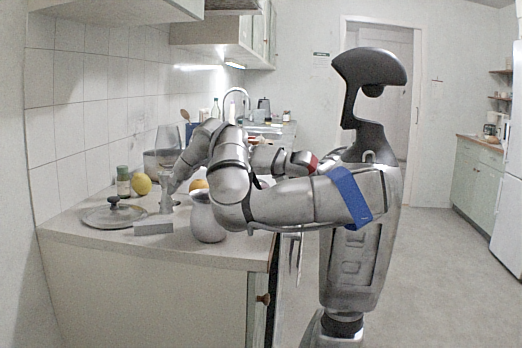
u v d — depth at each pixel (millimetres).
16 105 706
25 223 763
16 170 726
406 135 6405
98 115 1087
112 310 817
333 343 655
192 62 2025
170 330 800
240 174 525
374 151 580
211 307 765
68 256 801
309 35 3667
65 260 806
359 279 580
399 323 1801
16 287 713
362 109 6437
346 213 474
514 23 2885
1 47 621
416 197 3870
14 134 710
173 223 894
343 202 474
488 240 2826
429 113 3640
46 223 829
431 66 3518
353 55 557
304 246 2873
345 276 586
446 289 2108
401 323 1799
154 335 813
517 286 1995
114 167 1224
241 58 2423
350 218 475
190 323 785
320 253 626
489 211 2772
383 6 3458
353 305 620
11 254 705
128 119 1305
